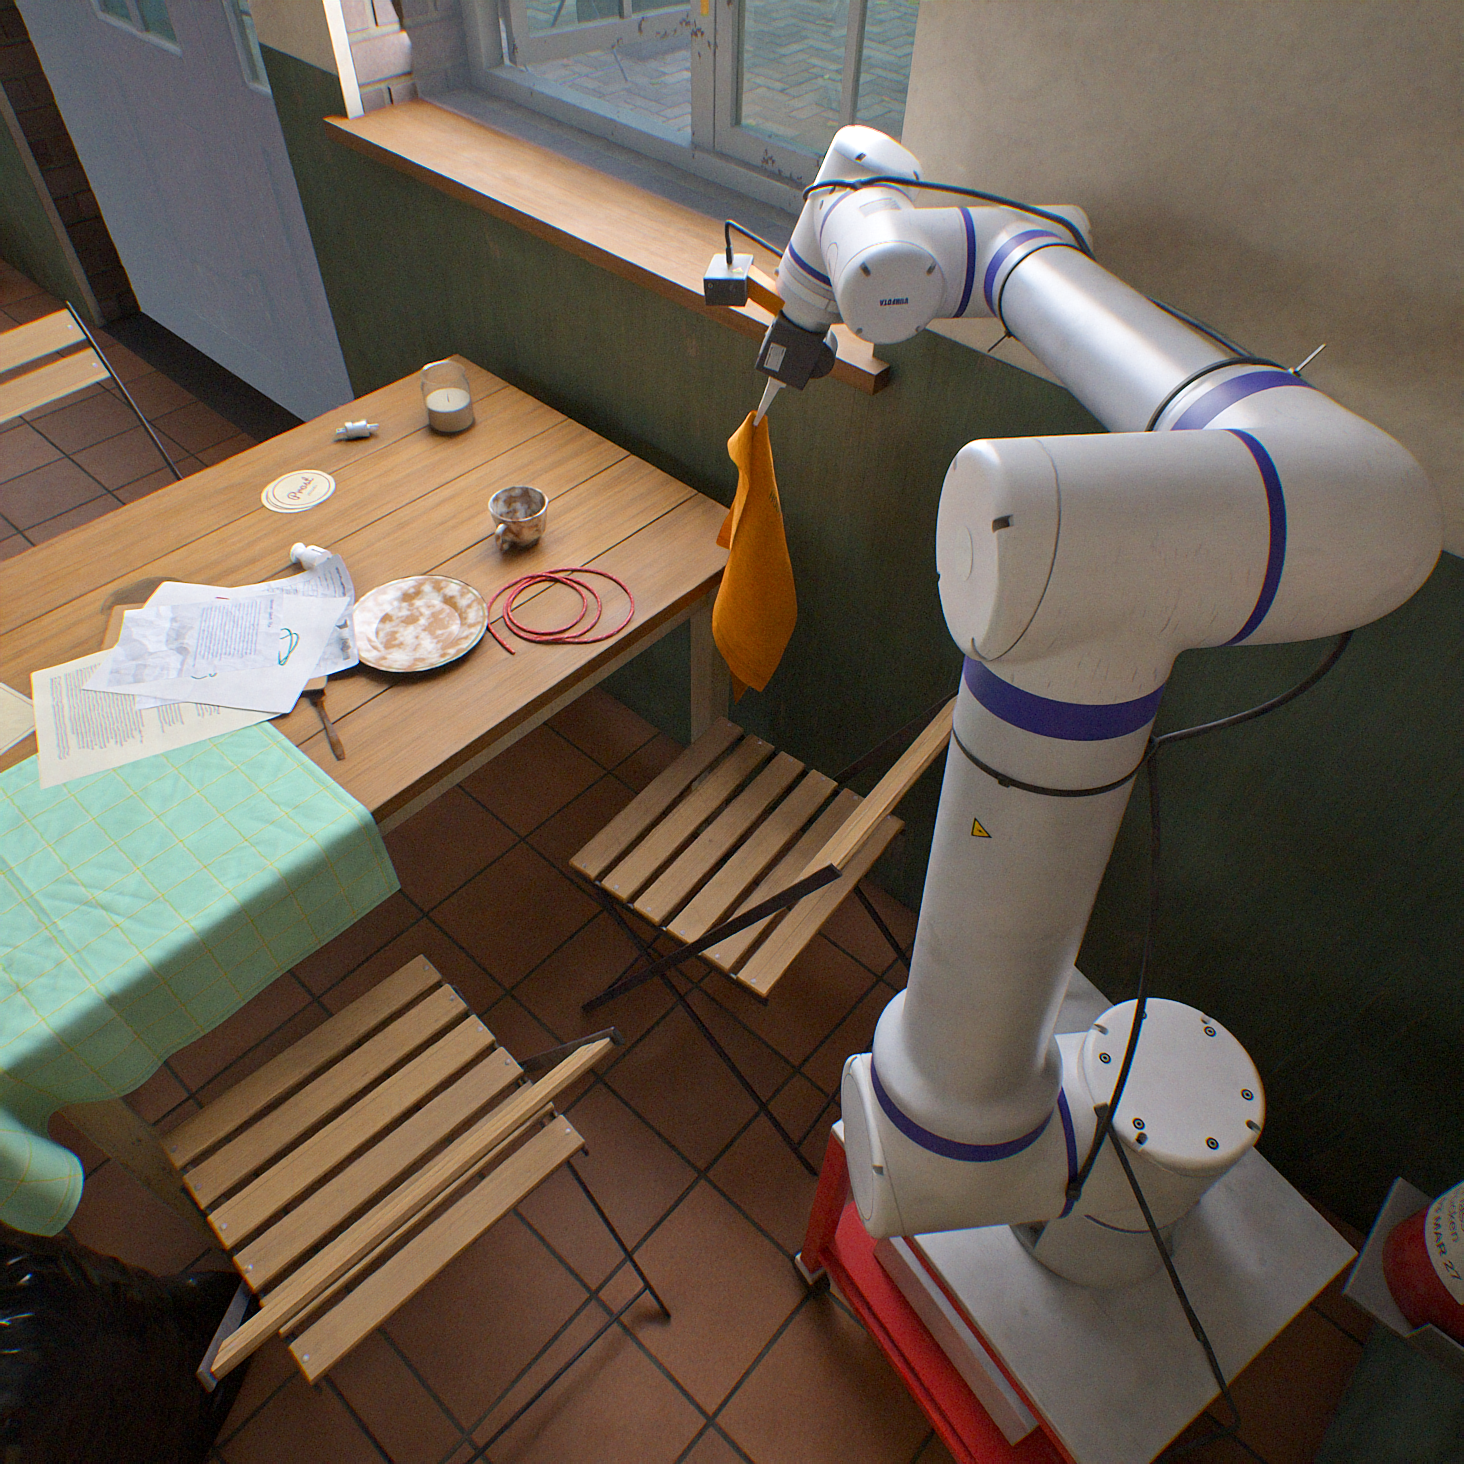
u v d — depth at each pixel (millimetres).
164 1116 1765
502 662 1428
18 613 1465
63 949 1127
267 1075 1353
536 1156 1295
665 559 1579
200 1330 1465
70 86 3050
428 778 1309
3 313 3478
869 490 1520
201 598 1488
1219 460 547
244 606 1479
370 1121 1318
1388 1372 1448
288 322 3085
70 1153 1147
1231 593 550
